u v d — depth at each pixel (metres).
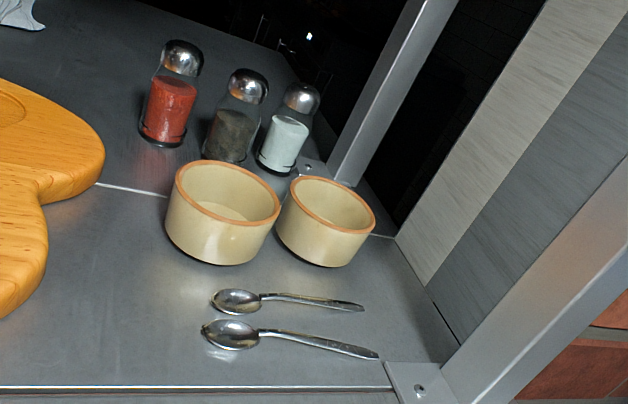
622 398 0.366
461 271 0.329
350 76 1.776
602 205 0.209
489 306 0.302
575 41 0.281
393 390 0.259
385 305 0.319
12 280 0.192
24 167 0.253
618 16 0.260
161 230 0.287
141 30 0.607
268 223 0.272
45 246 0.215
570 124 0.274
